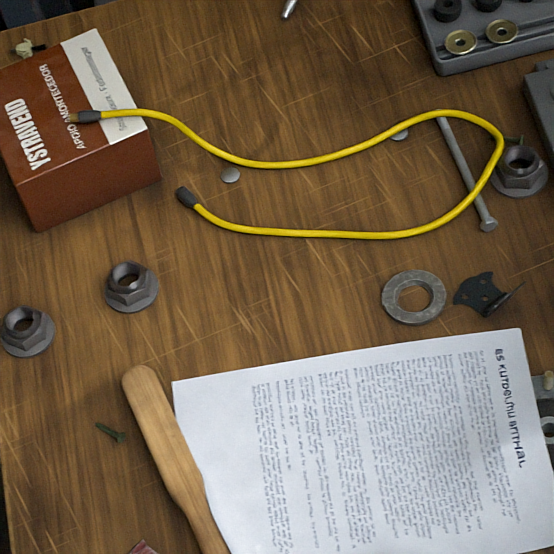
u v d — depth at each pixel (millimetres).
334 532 1104
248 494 1133
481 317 1170
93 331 1236
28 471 1182
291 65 1335
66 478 1172
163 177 1301
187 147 1312
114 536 1139
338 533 1103
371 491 1114
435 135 1266
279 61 1340
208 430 1167
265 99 1322
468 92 1281
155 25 1392
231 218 1265
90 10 1418
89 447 1182
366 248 1223
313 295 1210
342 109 1299
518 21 1305
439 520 1092
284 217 1254
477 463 1089
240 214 1265
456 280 1191
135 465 1165
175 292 1239
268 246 1243
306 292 1213
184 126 1266
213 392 1183
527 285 1176
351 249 1225
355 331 1186
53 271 1274
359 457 1130
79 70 1281
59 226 1297
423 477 1110
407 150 1264
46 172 1233
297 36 1351
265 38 1357
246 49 1355
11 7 1548
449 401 1136
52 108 1266
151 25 1393
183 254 1256
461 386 1140
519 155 1221
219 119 1321
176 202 1285
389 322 1184
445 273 1196
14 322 1240
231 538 1112
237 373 1188
